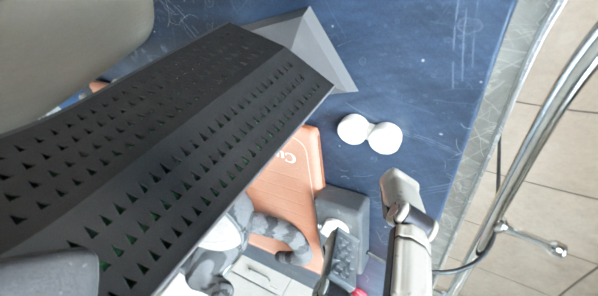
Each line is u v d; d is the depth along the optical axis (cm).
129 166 14.7
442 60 22.2
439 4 20.1
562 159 97.7
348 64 26.0
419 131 26.8
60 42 25.3
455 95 23.4
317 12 24.5
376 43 23.8
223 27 25.6
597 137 90.2
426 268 10.5
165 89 19.1
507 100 26.7
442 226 40.9
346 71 26.3
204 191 16.5
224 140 18.2
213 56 22.6
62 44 25.5
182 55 22.0
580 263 119.2
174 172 15.9
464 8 19.6
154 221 14.6
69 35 25.7
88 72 29.4
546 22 21.3
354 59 25.4
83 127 16.2
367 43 24.1
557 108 24.5
